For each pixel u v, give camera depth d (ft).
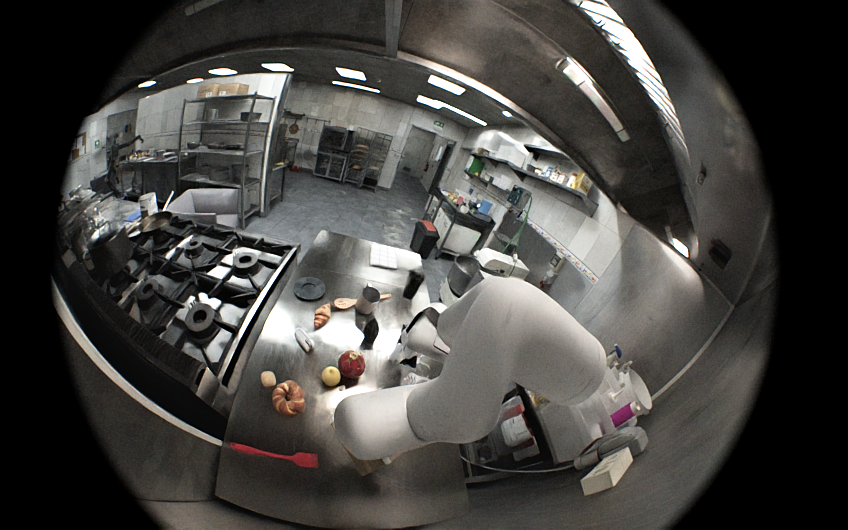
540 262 6.846
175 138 4.359
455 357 0.470
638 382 1.752
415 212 16.798
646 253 3.011
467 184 14.647
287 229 8.405
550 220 6.648
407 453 1.503
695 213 1.197
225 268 2.431
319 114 14.354
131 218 1.435
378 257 4.084
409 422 0.664
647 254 2.980
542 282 6.191
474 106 9.646
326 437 1.382
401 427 0.629
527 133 8.388
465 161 18.216
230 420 1.036
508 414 3.841
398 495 1.107
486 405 0.390
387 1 0.761
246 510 0.476
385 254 4.271
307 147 16.035
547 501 0.779
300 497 0.803
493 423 0.441
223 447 0.795
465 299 0.960
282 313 2.283
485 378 0.390
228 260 2.577
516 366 0.408
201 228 2.606
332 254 3.693
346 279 3.292
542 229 7.003
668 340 2.026
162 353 0.724
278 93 5.262
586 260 4.931
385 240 10.844
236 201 5.247
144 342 0.631
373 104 14.614
